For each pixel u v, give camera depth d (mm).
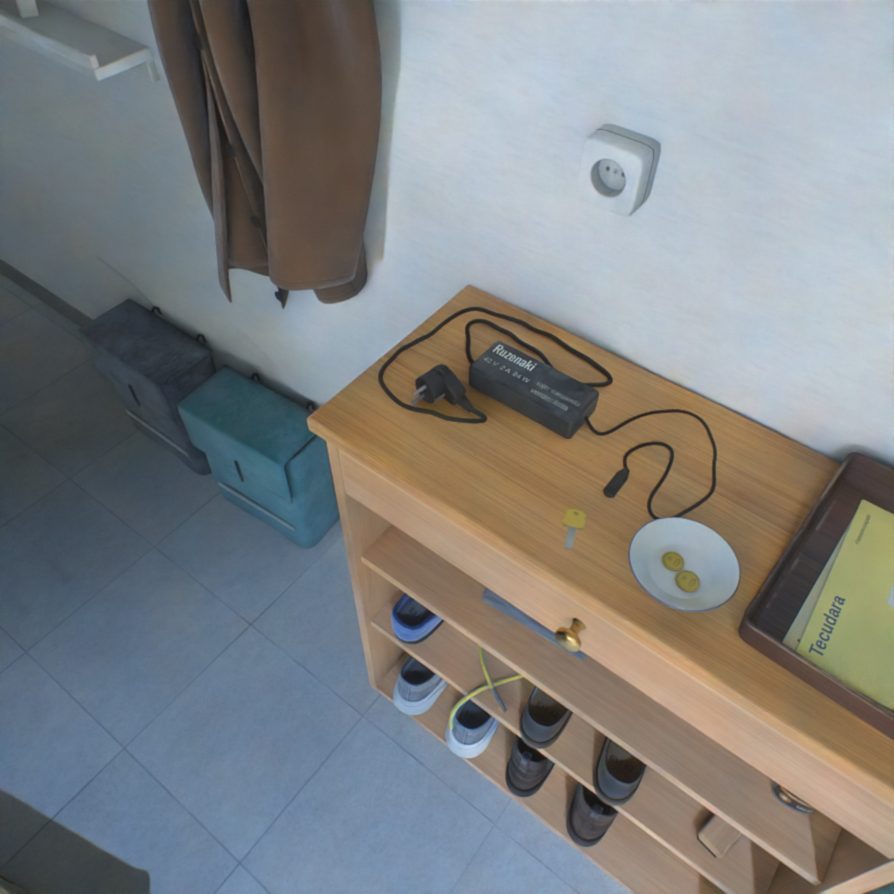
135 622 1629
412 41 861
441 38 835
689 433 875
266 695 1529
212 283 1546
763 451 860
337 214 981
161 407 1693
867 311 729
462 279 1061
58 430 1977
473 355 955
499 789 1421
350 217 995
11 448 1935
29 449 1934
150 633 1613
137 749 1458
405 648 1289
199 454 1823
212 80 864
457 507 801
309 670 1565
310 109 898
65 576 1698
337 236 1003
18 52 1444
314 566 1725
